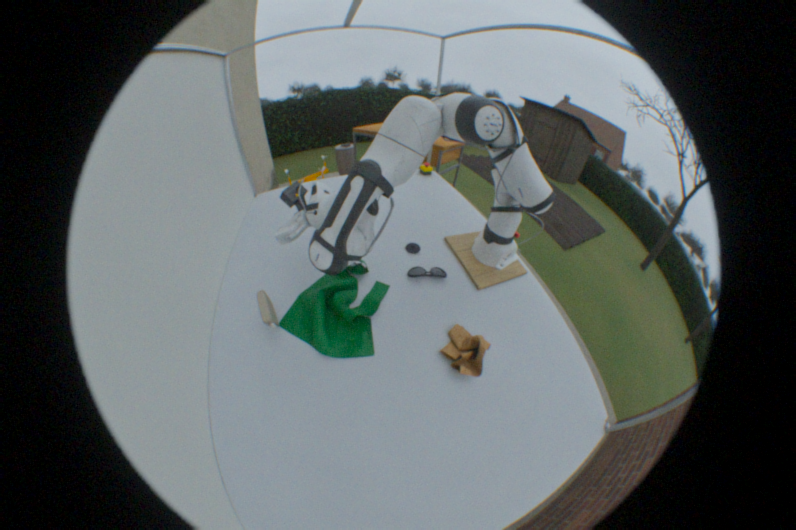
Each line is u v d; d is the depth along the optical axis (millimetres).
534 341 531
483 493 239
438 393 444
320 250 374
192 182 432
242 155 840
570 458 236
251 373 430
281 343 505
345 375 466
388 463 320
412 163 337
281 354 483
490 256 695
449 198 1071
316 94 3317
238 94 1060
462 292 655
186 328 359
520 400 412
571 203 3215
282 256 727
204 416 282
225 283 621
